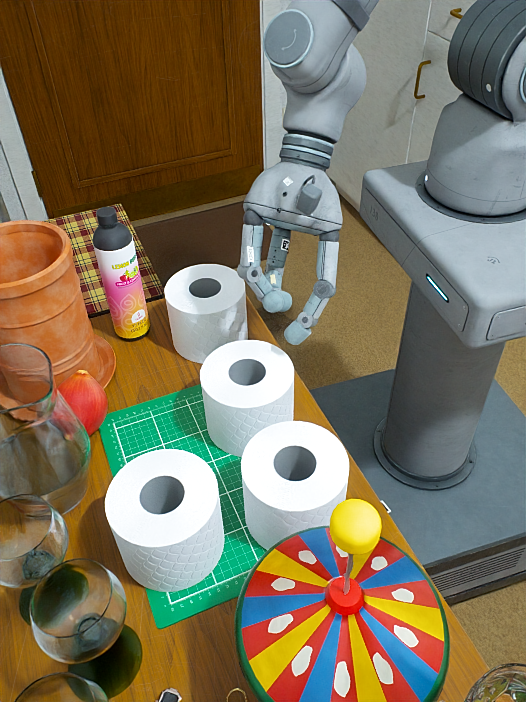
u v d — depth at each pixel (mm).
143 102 2198
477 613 1336
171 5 2034
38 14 1903
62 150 2193
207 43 2156
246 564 664
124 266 831
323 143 686
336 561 521
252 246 696
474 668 588
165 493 658
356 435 1312
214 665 595
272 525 632
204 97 2275
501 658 1271
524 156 748
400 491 1211
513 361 1878
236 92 2311
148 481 631
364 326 2008
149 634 617
